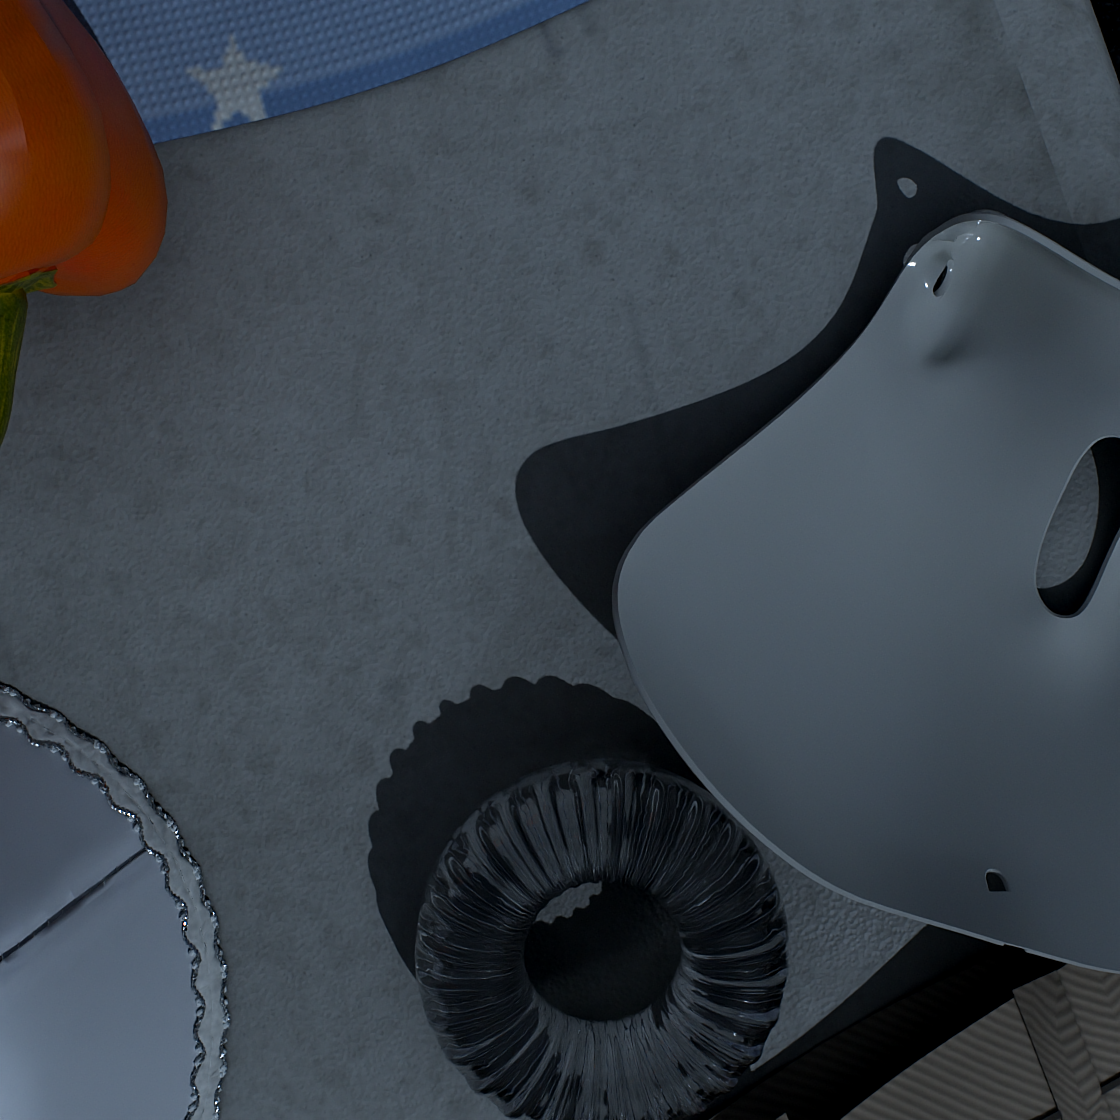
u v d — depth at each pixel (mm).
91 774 306
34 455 305
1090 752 300
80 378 304
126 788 308
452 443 306
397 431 306
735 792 274
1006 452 300
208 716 310
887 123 302
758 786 281
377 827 313
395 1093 319
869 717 300
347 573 308
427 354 305
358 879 314
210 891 314
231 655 309
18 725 304
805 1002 319
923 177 303
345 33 297
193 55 297
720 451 308
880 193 303
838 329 306
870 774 295
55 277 276
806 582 302
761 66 301
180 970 307
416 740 312
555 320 304
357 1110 319
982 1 300
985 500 305
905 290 296
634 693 312
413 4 297
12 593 307
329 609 309
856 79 301
